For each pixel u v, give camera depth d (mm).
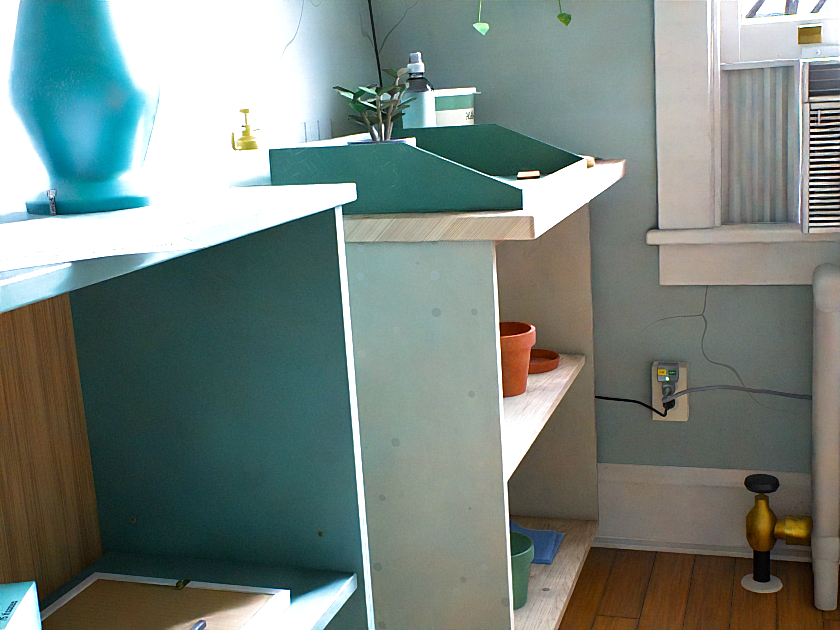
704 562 2284
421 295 1488
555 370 2114
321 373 1186
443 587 1575
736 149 2208
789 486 2244
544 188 1544
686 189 2182
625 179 2233
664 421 2317
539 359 2185
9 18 1226
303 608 1145
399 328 1509
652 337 2286
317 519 1227
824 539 2030
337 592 1176
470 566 1554
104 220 930
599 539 2395
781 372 2219
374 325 1520
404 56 2323
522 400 1929
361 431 1562
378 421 1550
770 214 2212
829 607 2046
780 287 2183
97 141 1015
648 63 2170
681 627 2024
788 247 2146
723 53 2165
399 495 1565
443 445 1526
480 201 1434
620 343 2310
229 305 1203
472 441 1511
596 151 2239
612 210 2255
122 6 1025
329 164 1489
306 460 1215
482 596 1558
